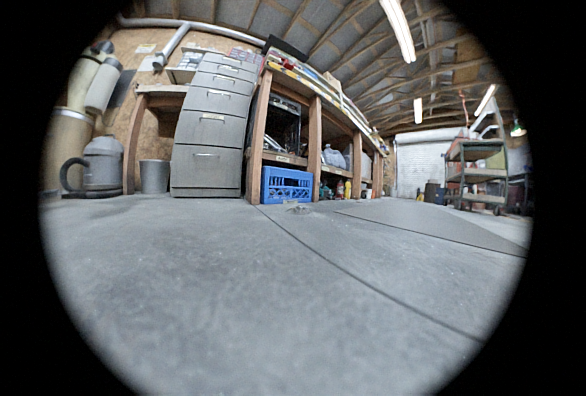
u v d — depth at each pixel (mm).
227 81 484
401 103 1893
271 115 682
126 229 94
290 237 200
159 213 216
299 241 185
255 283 88
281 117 704
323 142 1540
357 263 117
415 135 2142
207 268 94
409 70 882
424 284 51
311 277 100
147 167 461
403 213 403
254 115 521
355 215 375
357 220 317
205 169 533
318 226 265
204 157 520
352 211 444
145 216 171
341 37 790
